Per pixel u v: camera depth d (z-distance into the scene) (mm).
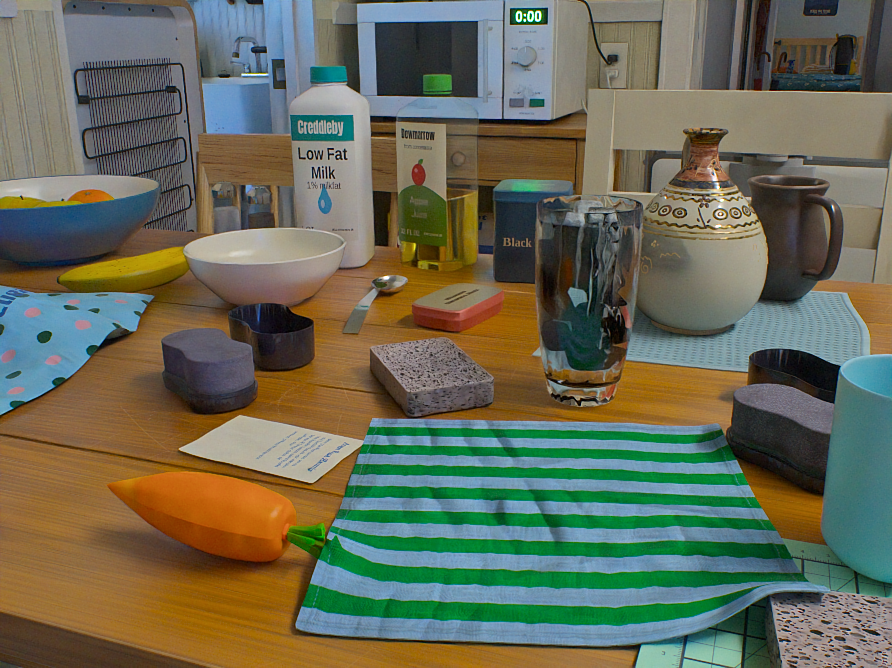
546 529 504
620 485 552
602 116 1177
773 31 7764
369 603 439
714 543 483
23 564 479
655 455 593
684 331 831
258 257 1011
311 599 436
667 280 796
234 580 463
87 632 424
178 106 2131
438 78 1012
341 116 1022
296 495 548
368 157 1083
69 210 1033
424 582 456
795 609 396
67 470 583
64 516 527
